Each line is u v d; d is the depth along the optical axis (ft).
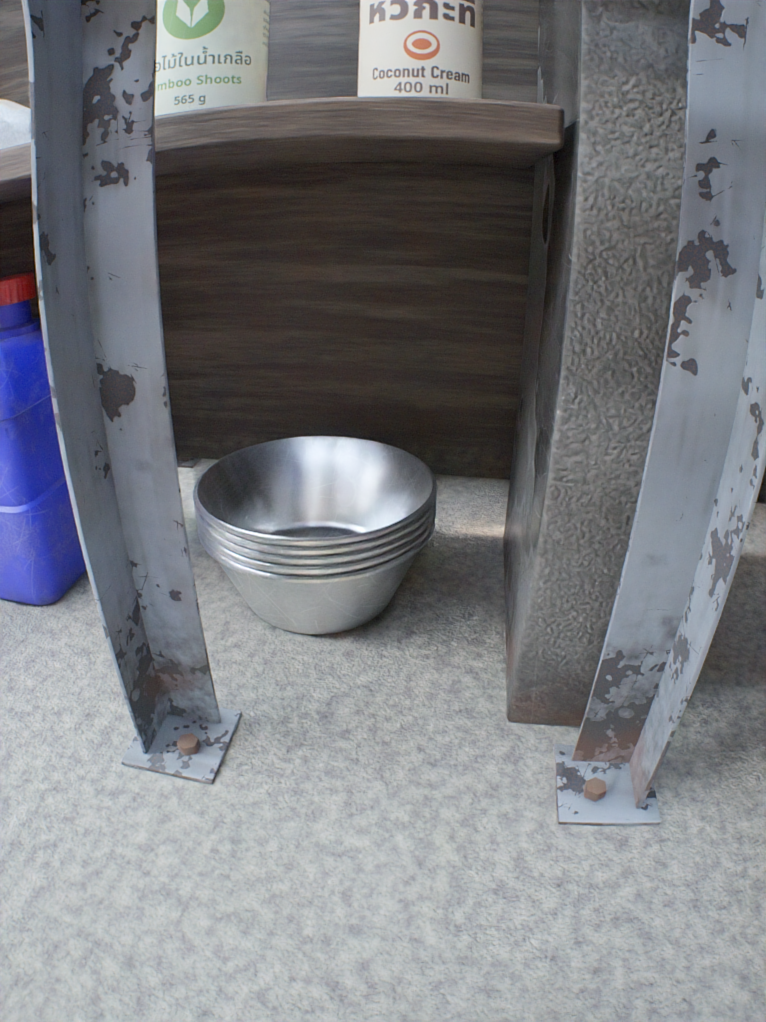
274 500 1.798
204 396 1.935
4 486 1.435
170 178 1.617
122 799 1.109
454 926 0.913
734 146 0.671
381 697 1.406
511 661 1.375
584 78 0.748
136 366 0.937
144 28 0.679
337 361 1.832
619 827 1.081
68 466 0.898
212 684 1.243
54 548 1.586
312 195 1.610
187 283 1.768
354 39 1.378
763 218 0.711
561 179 0.980
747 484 0.798
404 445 1.931
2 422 1.360
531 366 1.448
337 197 1.606
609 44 0.713
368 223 1.632
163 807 1.105
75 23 0.662
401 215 1.611
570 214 0.883
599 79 0.743
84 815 1.061
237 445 2.002
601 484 1.049
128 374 0.945
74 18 0.657
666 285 0.879
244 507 1.724
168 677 1.251
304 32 1.377
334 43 1.388
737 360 0.813
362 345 1.801
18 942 0.792
